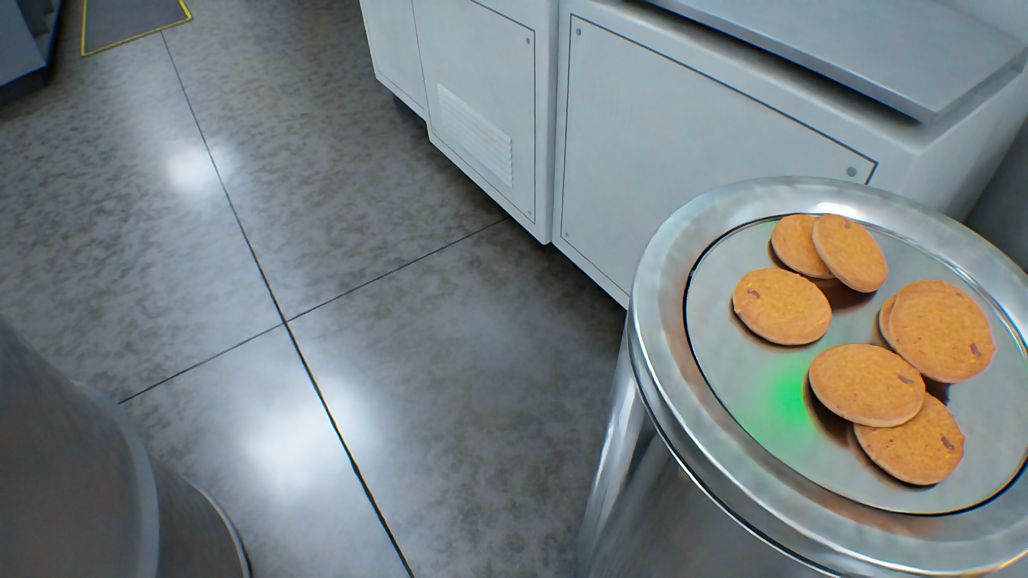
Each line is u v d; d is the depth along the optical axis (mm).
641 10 671
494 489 844
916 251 362
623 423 358
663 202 758
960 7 589
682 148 680
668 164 715
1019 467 244
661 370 286
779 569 257
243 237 1303
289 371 1018
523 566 761
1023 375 285
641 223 823
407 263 1214
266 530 805
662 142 706
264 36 2257
